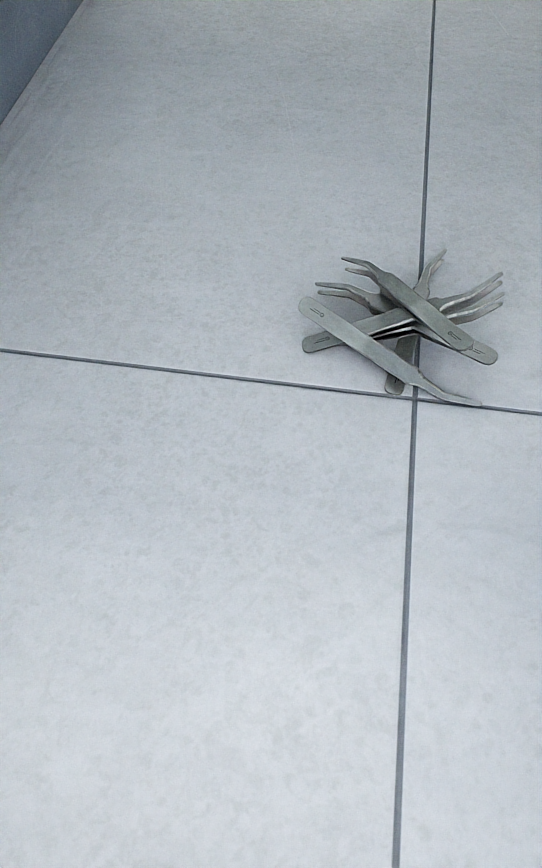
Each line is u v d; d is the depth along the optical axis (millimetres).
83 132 574
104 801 293
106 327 448
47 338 443
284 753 303
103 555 357
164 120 584
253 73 627
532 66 634
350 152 558
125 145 564
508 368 429
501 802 293
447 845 284
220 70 630
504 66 634
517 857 282
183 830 287
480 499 376
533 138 569
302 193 528
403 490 379
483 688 319
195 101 601
